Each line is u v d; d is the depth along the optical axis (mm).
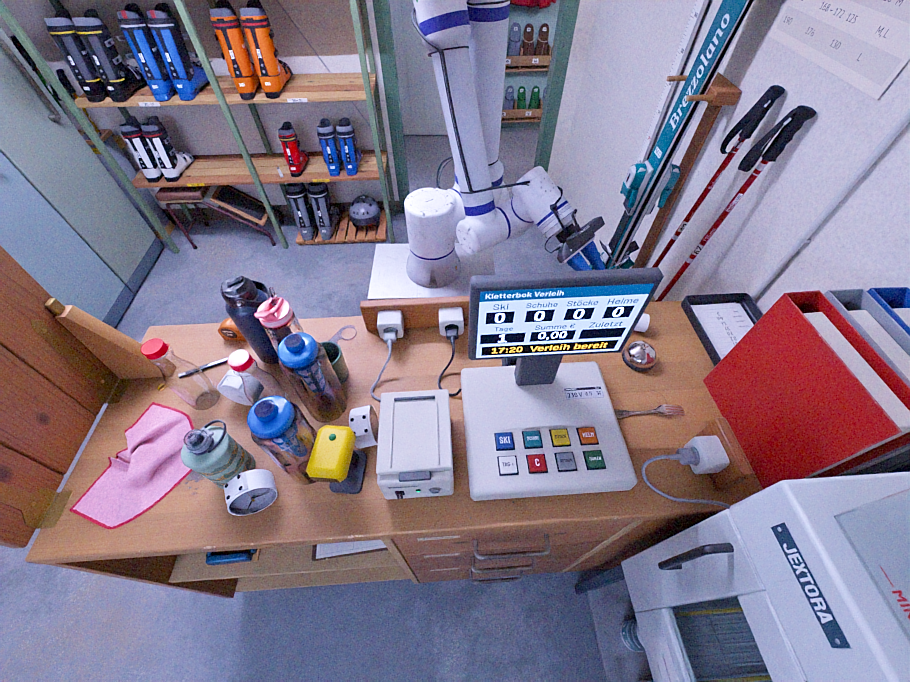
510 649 1412
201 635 1435
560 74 2334
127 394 971
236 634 1437
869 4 807
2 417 712
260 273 2602
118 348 901
